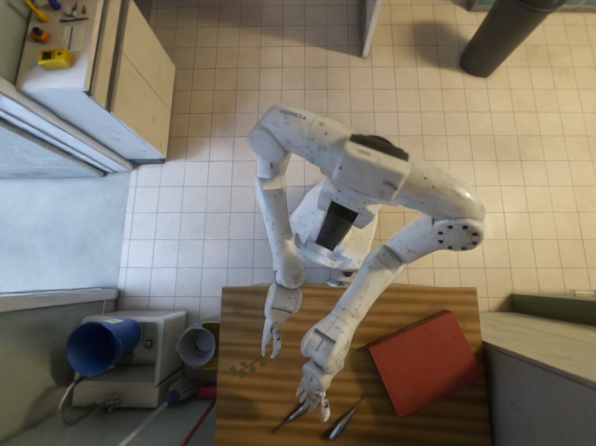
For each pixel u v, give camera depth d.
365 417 0.940
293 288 0.771
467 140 2.017
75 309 1.531
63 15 1.246
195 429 1.130
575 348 0.879
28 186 2.006
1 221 1.963
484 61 1.961
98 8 1.259
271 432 0.933
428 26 2.191
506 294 1.824
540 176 1.961
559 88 2.081
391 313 0.998
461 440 0.923
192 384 1.536
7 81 1.152
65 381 1.462
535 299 1.619
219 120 2.074
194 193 1.977
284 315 0.789
